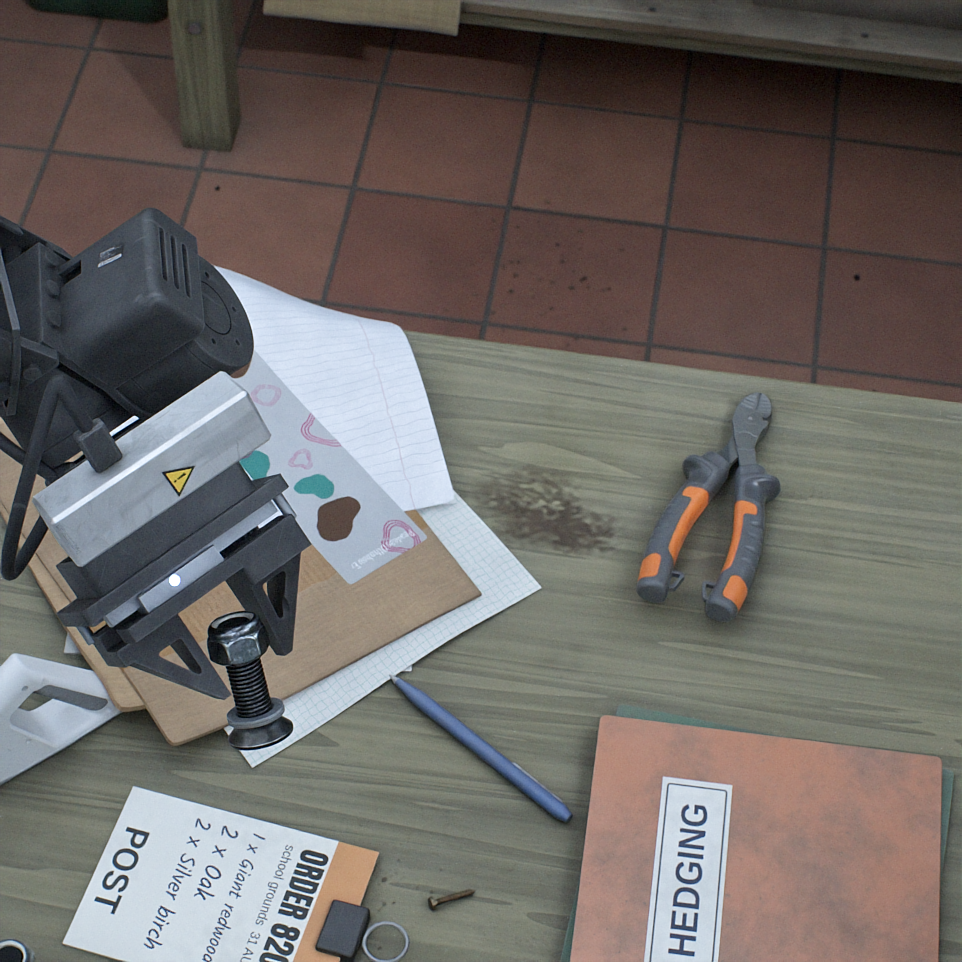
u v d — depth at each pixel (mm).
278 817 1318
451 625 1398
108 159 2950
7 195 2907
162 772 1334
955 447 1497
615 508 1460
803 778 1322
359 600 1401
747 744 1336
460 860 1303
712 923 1264
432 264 2846
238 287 1565
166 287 927
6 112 3001
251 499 989
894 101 3047
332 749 1347
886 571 1434
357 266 2842
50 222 2879
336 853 1298
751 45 2776
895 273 2853
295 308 1557
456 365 1531
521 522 1451
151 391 961
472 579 1420
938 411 1515
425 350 1539
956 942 1277
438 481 1456
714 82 3062
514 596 1415
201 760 1340
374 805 1324
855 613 1414
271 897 1281
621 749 1332
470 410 1508
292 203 2907
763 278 2843
